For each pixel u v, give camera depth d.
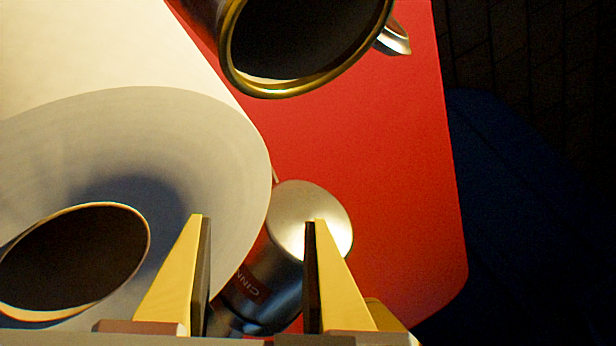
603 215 2.073
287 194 0.623
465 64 2.329
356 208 0.783
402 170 0.779
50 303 0.292
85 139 0.249
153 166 0.267
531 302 1.913
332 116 0.695
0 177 0.244
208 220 0.222
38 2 0.265
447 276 0.926
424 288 0.920
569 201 2.082
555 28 2.407
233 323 0.649
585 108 2.714
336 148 0.721
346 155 0.732
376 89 0.699
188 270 0.199
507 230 2.033
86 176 0.258
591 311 1.880
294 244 0.601
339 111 0.695
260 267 0.612
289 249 0.597
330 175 0.738
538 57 2.452
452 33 2.232
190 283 0.195
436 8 2.151
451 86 2.359
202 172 0.278
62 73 0.244
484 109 2.302
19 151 0.242
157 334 0.171
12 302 0.284
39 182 0.251
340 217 0.627
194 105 0.260
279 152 0.693
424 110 0.742
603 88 2.691
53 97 0.237
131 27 0.269
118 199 0.269
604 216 2.070
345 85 0.680
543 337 1.870
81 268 0.301
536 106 2.591
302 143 0.699
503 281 1.959
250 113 0.653
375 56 0.676
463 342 1.981
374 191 0.779
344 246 0.614
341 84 0.678
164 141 0.263
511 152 2.161
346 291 0.192
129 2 0.281
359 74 0.680
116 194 0.268
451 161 0.804
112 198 0.268
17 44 0.251
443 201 0.837
